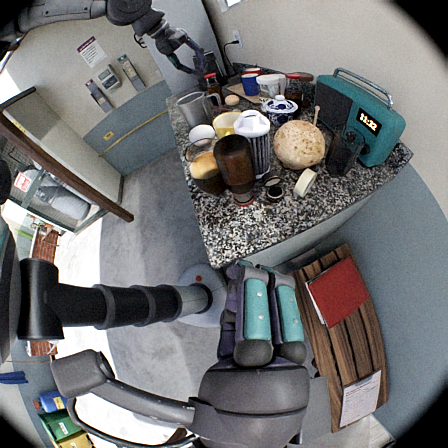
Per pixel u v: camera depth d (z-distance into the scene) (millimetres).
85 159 1295
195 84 783
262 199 293
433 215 112
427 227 135
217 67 540
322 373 324
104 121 1250
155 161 1937
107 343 1061
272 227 264
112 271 1400
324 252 809
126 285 1278
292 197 275
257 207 289
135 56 787
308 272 535
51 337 102
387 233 295
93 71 725
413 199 170
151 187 1718
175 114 601
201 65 188
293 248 505
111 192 1650
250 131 210
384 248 317
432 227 118
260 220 277
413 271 186
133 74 923
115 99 1098
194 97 425
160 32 101
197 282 848
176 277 1171
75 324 170
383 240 318
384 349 256
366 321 349
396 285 259
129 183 1929
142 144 1726
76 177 916
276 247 363
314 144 213
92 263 1558
